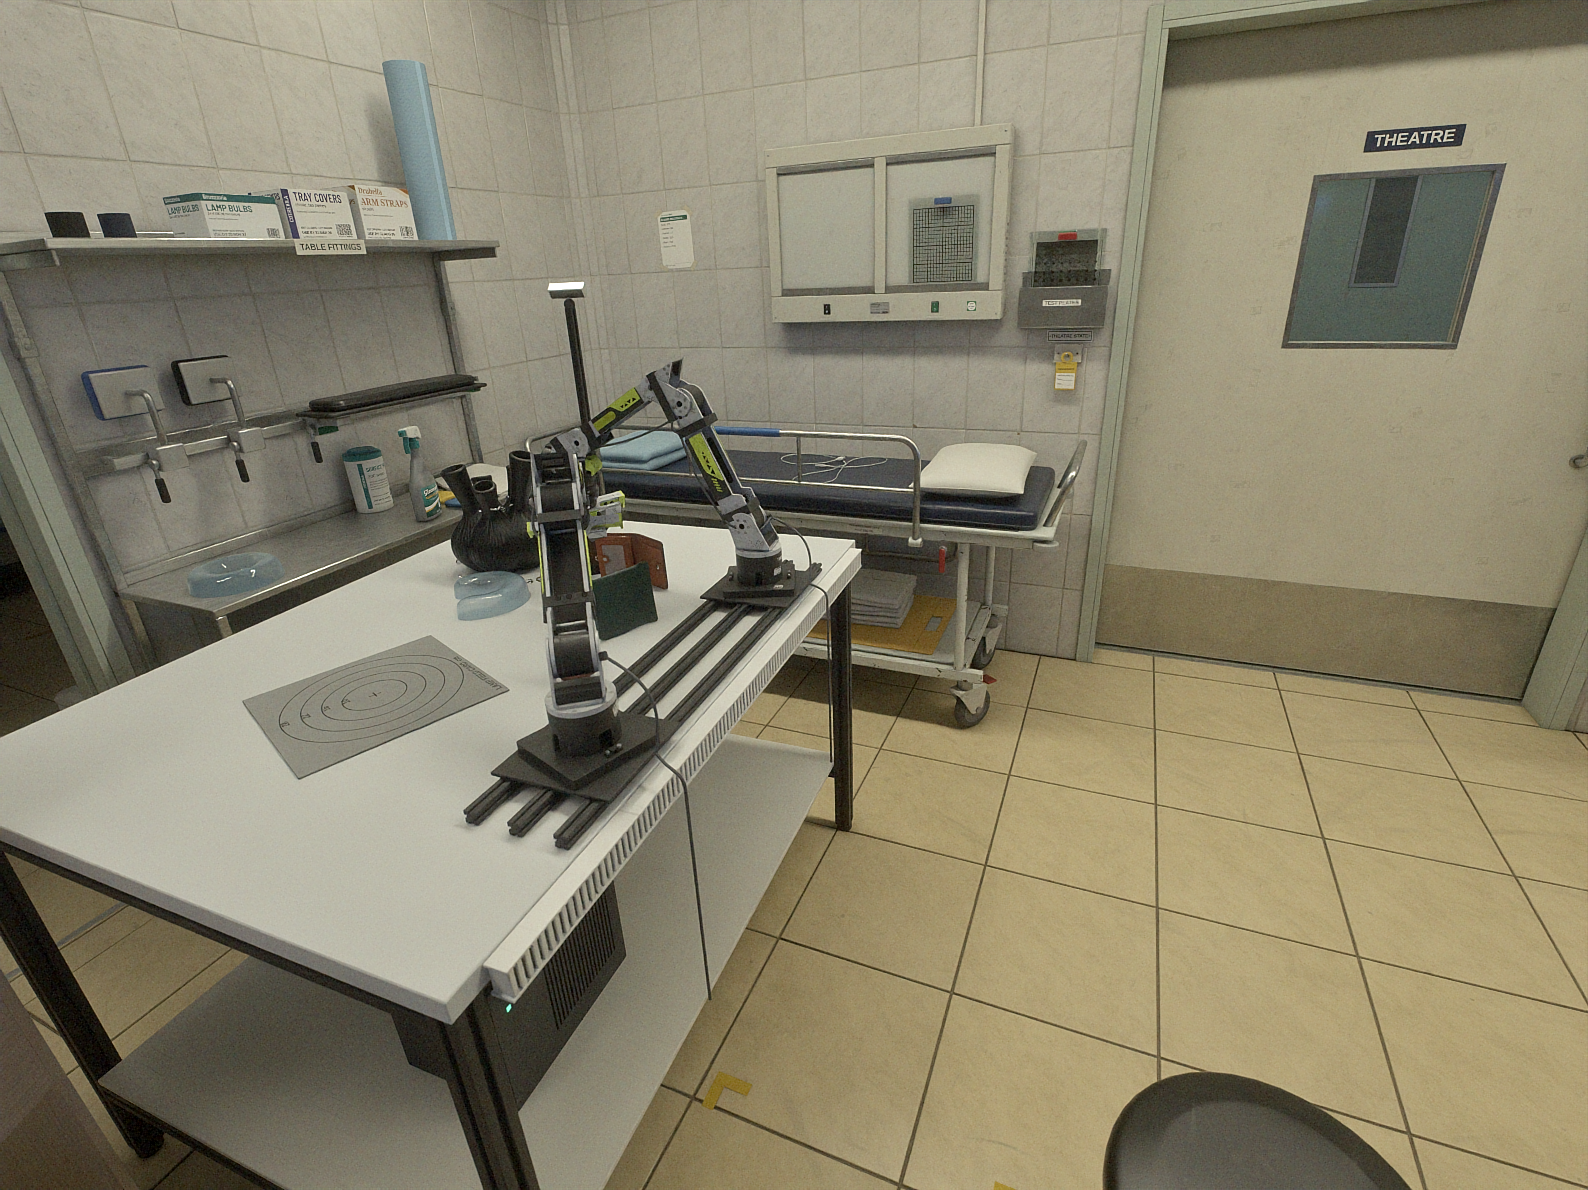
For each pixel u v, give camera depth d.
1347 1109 1.412
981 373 2.785
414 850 0.919
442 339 2.621
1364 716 2.592
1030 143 2.457
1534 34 2.029
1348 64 2.202
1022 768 2.418
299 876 0.885
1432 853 1.997
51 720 1.241
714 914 1.624
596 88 2.956
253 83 1.971
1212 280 2.533
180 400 1.908
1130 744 2.509
